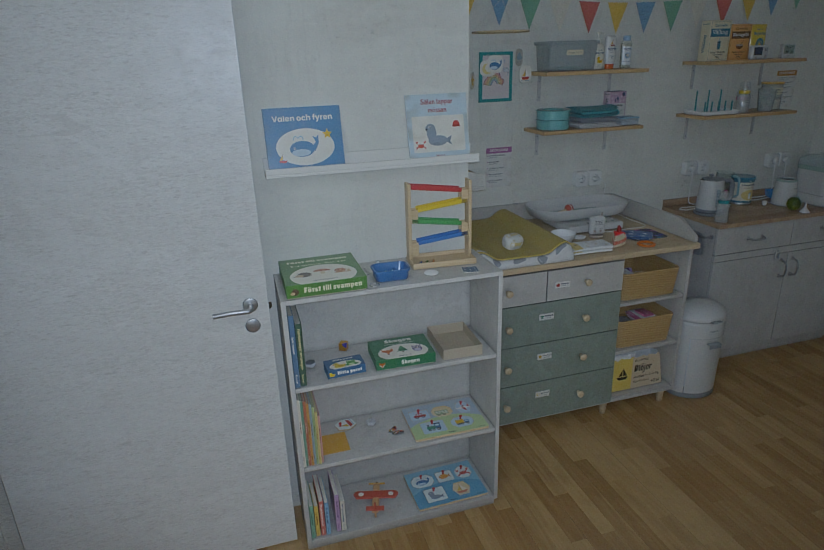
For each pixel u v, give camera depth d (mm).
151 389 1959
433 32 2058
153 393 1966
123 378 1920
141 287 1844
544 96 3118
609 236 2963
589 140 3281
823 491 2509
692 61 3223
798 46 3490
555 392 2873
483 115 3052
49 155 1654
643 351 3160
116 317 1851
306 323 2244
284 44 1930
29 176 1656
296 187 2091
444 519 2421
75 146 1666
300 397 2092
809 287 3535
